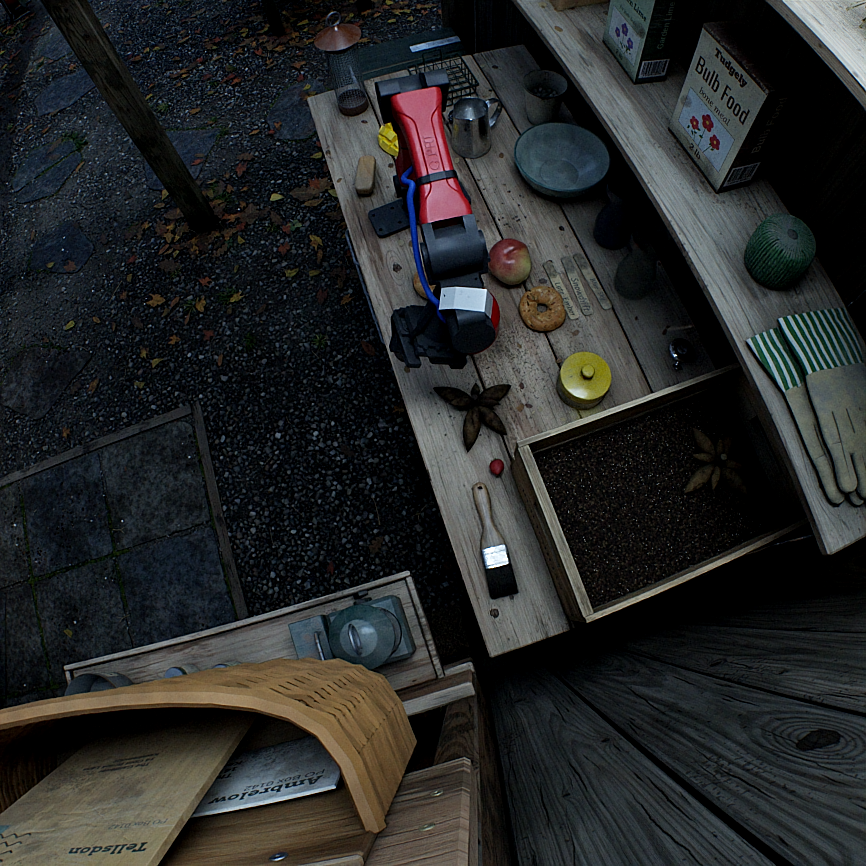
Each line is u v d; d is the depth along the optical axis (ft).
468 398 3.227
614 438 2.958
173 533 6.061
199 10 8.841
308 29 8.308
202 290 6.926
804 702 1.315
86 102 8.319
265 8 7.788
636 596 2.490
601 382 3.122
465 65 3.946
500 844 1.025
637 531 2.829
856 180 1.852
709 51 1.807
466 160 3.832
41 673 5.639
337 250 6.949
